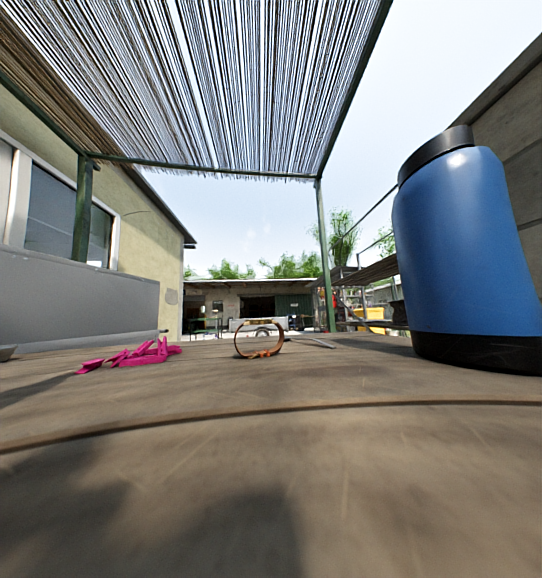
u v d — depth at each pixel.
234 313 9.490
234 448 0.061
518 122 0.459
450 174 0.151
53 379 0.167
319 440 0.063
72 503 0.050
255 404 0.089
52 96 1.046
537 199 0.424
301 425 0.071
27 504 0.053
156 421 0.084
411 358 0.165
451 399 0.093
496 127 0.490
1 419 0.102
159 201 2.253
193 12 0.798
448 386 0.105
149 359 0.196
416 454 0.057
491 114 0.502
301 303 9.949
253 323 0.189
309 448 0.059
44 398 0.124
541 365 0.121
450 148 0.161
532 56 0.443
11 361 0.307
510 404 0.094
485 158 0.146
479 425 0.072
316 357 0.181
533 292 0.130
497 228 0.136
